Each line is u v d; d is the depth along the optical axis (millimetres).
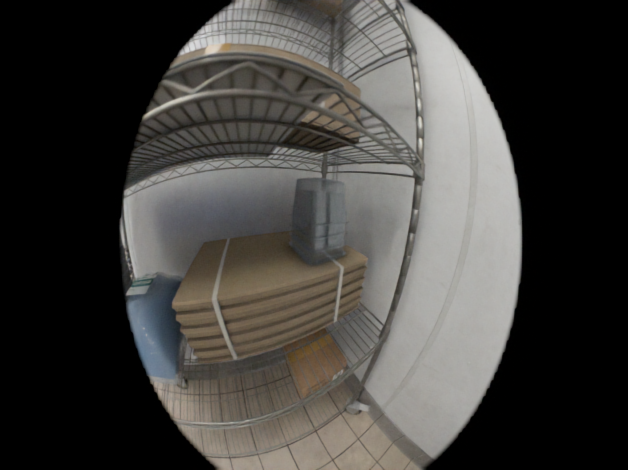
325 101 206
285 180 643
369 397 600
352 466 289
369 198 593
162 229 321
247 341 278
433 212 341
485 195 163
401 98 355
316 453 376
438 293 331
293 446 399
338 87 101
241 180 526
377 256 580
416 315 407
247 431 396
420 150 247
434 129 279
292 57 147
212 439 221
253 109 141
